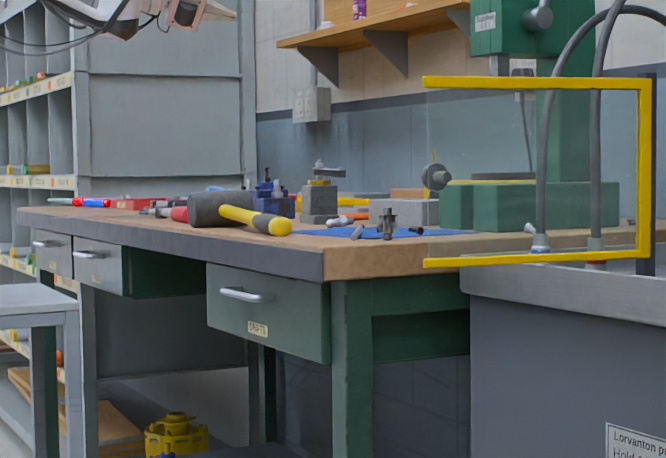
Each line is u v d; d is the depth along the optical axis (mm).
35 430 2583
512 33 1572
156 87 3182
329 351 1406
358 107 2757
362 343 1375
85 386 3117
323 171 1841
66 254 2576
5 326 2154
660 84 1830
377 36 2451
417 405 2567
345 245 1342
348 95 2801
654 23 1836
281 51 3148
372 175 2709
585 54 1649
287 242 1414
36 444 2586
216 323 1728
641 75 1251
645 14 1432
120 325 3172
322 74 2775
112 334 3163
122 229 2052
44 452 2595
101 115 3112
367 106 2716
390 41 2467
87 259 2409
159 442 3340
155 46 3174
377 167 2685
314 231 1611
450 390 2439
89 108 3095
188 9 2611
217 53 3264
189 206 1785
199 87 3243
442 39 2406
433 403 2504
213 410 3734
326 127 2918
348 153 2815
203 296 3287
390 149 2626
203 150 3260
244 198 1788
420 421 2558
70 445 2223
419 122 2505
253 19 3293
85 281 2432
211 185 3278
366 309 1375
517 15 1575
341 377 1377
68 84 3105
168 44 3192
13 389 4589
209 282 1748
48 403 2916
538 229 1335
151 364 3223
